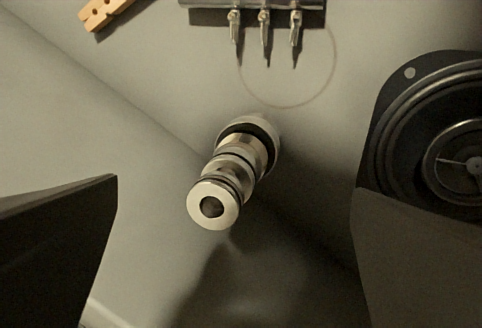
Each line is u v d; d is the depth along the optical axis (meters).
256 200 0.272
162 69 0.251
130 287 0.150
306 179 0.259
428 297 0.062
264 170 0.189
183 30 0.235
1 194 0.145
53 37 0.264
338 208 0.263
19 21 0.259
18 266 0.058
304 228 0.278
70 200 0.073
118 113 0.247
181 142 0.270
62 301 0.073
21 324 0.059
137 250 0.167
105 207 0.092
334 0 0.204
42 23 0.261
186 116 0.263
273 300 0.198
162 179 0.220
